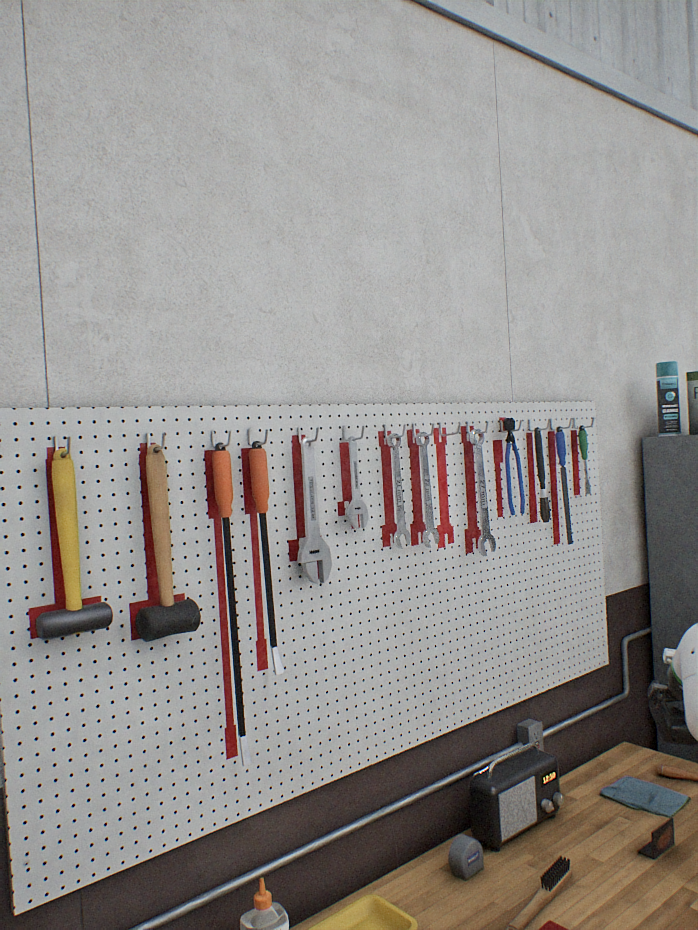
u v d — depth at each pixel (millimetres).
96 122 1288
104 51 1300
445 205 1848
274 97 1527
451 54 1875
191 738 1359
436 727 1764
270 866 1460
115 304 1302
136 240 1330
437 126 1836
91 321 1275
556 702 2097
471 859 1593
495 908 1485
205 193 1420
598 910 1460
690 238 2666
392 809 1666
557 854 1663
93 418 1256
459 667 1820
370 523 1646
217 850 1406
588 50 2253
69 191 1255
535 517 2025
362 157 1677
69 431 1230
